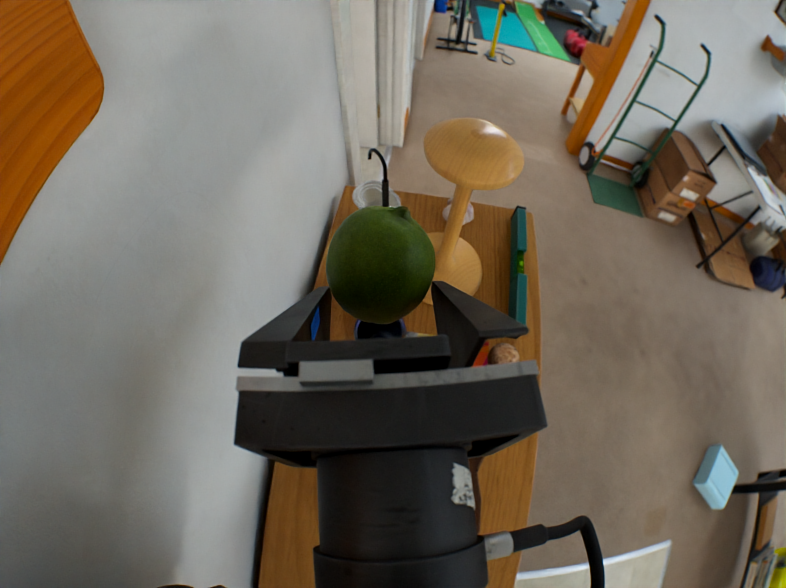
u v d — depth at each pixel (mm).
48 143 67
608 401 1177
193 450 233
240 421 88
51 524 66
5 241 56
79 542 81
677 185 1327
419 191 1628
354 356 97
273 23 236
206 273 246
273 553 340
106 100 102
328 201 586
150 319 180
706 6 588
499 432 87
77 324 114
